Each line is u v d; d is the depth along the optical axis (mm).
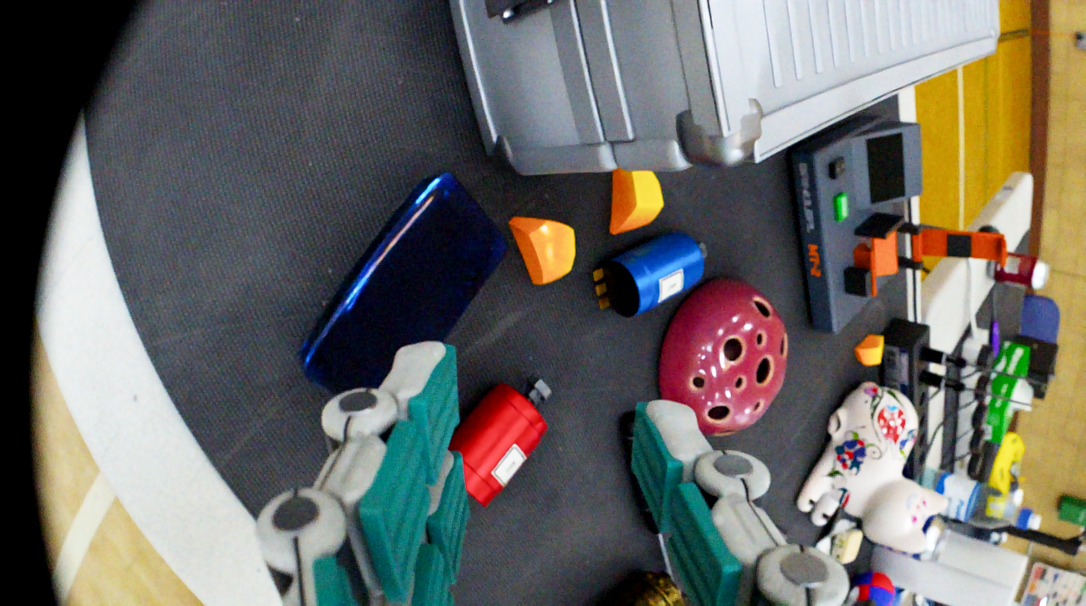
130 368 69
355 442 63
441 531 89
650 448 113
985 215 1084
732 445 456
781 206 429
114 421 61
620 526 358
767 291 444
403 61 151
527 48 155
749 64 143
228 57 74
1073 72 4070
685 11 121
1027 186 1278
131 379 70
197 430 104
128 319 65
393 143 163
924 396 732
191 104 66
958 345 1000
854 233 483
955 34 268
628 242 305
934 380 685
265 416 137
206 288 101
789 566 86
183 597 357
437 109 176
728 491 103
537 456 284
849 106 194
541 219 233
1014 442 1489
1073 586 8021
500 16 136
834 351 575
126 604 217
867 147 445
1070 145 4520
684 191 333
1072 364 5945
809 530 634
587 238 278
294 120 117
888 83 215
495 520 264
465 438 217
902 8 208
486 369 242
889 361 675
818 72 172
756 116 151
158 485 85
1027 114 4372
